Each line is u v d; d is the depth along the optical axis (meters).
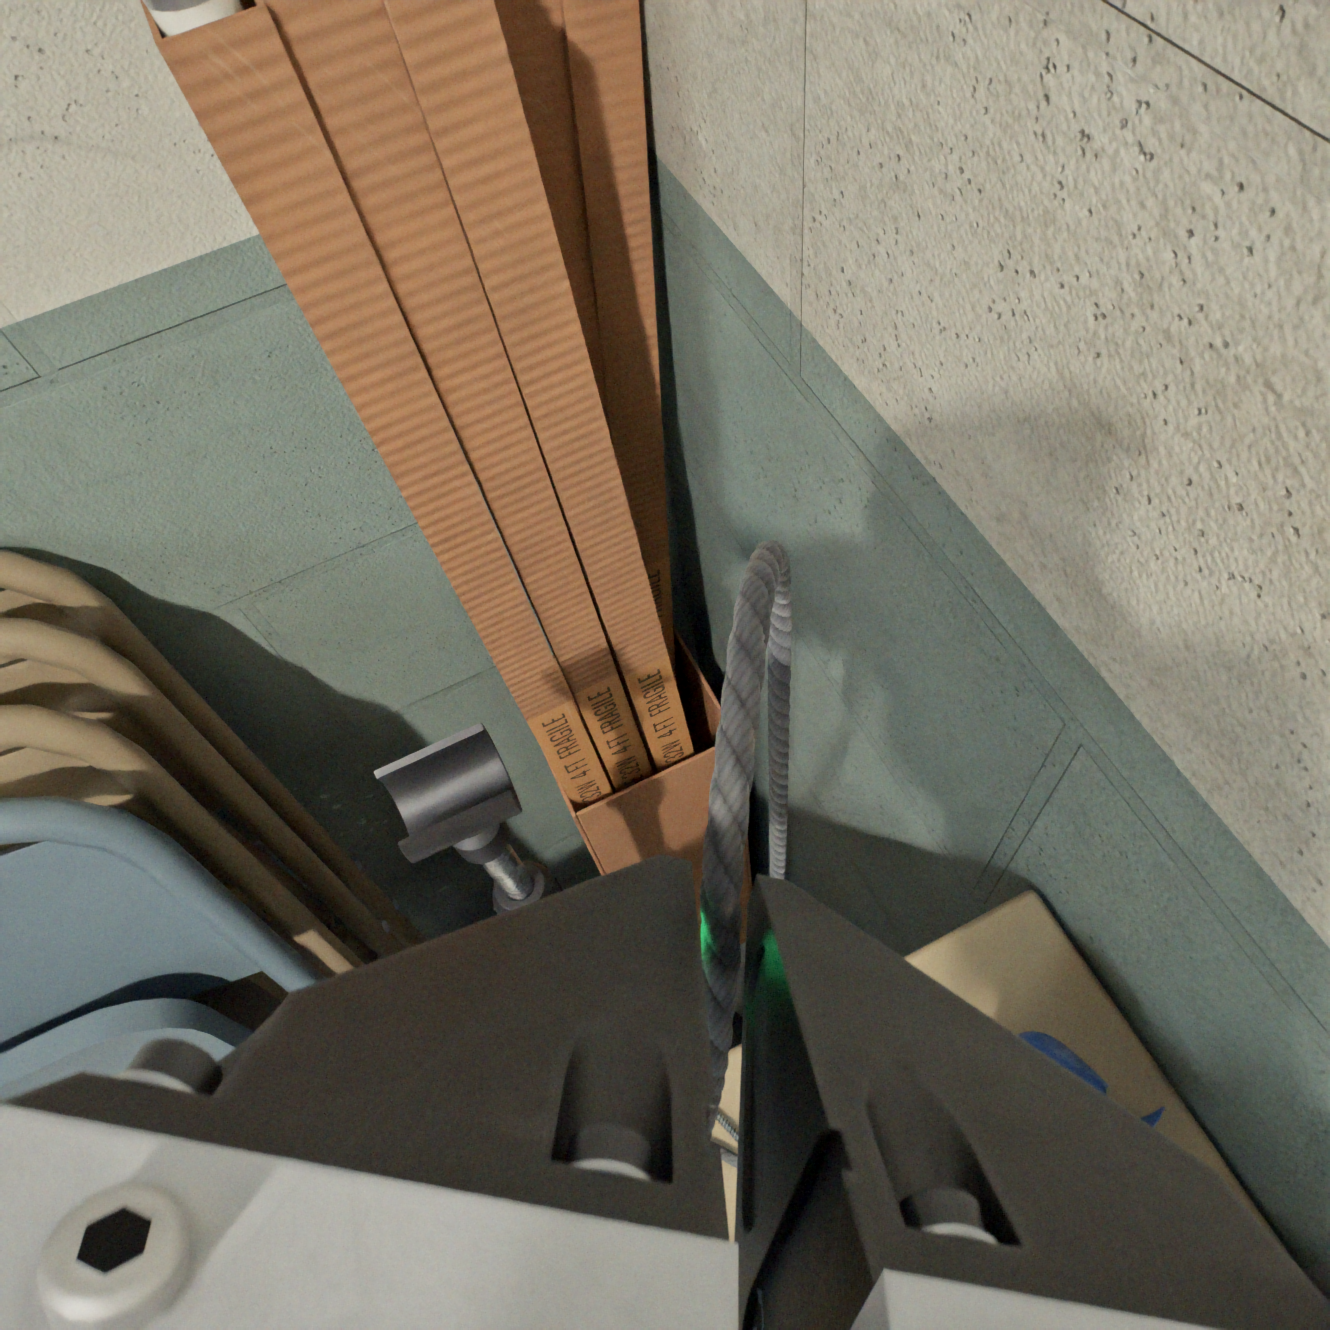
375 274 0.364
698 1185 0.058
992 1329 0.051
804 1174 0.072
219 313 0.500
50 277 0.450
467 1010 0.072
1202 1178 0.071
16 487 0.523
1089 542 0.285
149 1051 0.059
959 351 0.306
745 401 0.517
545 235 0.384
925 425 0.347
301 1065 0.061
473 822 0.382
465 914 1.242
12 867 0.481
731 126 0.388
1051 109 0.225
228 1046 0.625
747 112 0.370
